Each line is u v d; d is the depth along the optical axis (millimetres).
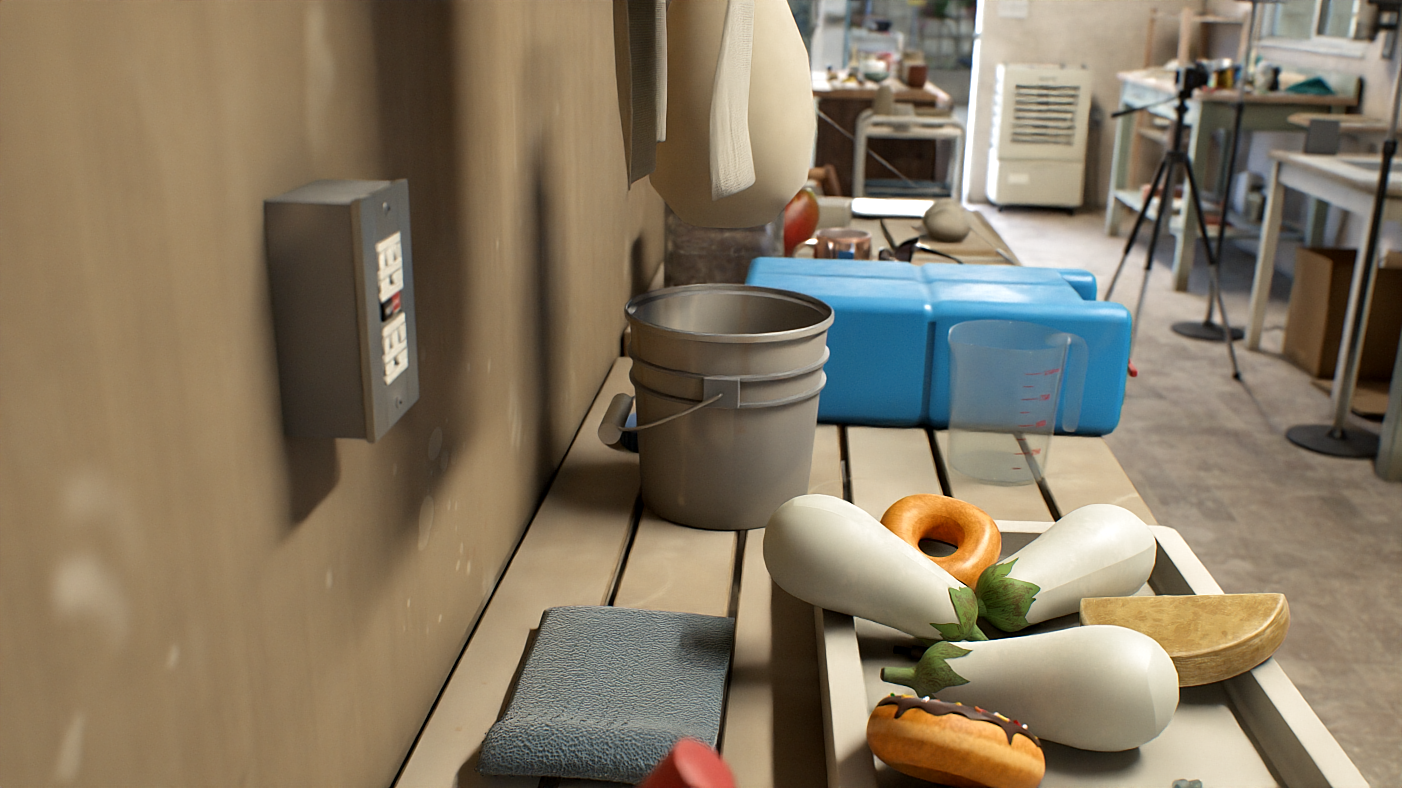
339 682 682
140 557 464
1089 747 746
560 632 914
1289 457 3581
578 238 1368
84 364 421
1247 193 6010
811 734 827
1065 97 7569
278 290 571
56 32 396
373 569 731
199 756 518
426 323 816
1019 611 881
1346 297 4240
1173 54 7494
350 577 693
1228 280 5848
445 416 871
